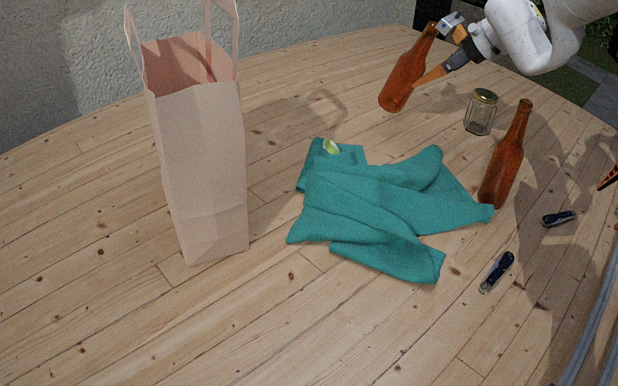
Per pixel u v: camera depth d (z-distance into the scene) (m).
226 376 0.463
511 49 0.529
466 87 1.152
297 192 0.732
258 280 0.581
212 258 0.599
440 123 0.959
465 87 1.151
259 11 1.353
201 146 0.471
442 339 0.515
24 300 0.504
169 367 0.463
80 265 0.571
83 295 0.529
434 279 0.567
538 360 0.481
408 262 0.609
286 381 0.464
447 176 0.791
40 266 0.558
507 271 0.610
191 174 0.486
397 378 0.471
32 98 0.942
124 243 0.614
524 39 0.501
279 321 0.530
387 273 0.593
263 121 0.913
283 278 0.586
